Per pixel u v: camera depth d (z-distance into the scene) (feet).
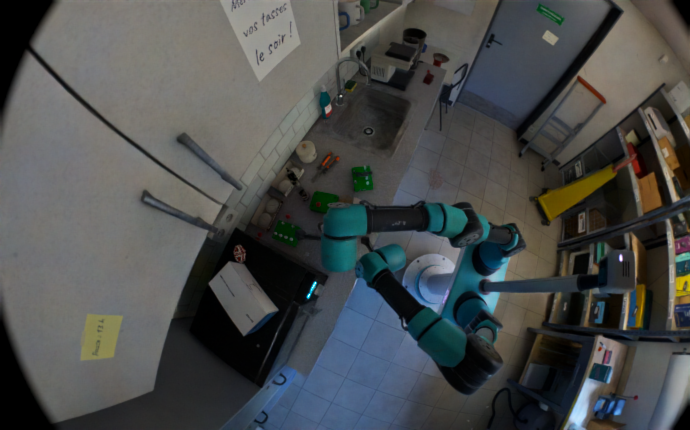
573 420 1.717
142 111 0.479
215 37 0.603
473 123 7.547
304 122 3.405
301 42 1.139
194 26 0.477
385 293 1.612
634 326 1.815
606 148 4.592
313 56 1.346
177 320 1.943
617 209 3.975
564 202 5.072
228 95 0.876
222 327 1.816
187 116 0.707
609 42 1.954
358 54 3.562
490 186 6.625
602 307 3.065
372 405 4.483
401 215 1.523
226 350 1.733
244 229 3.045
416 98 3.989
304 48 1.204
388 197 3.259
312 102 3.317
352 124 4.410
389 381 4.739
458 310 2.802
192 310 2.297
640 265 2.405
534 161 7.069
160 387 0.879
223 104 0.877
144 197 0.553
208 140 0.897
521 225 6.174
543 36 3.568
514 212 6.325
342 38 1.760
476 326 2.228
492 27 4.355
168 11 0.334
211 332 1.786
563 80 4.248
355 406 4.470
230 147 1.077
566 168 6.495
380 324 5.286
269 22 0.809
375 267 1.737
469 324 2.373
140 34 0.297
